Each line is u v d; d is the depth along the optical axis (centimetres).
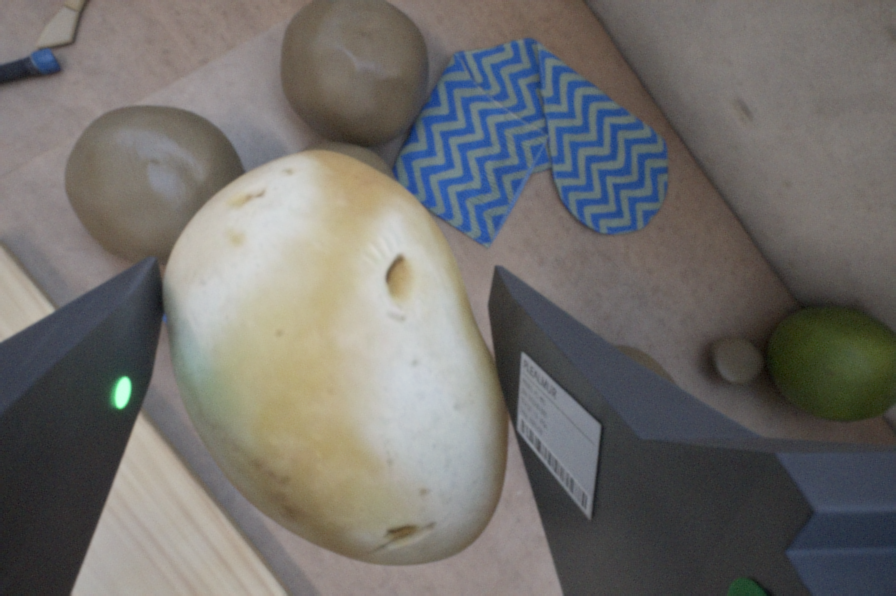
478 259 39.7
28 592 8.4
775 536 5.9
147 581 31.6
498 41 41.7
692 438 8.0
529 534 38.6
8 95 46.9
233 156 31.8
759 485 6.1
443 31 40.8
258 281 10.5
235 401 10.7
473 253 39.7
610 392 8.9
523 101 41.4
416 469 11.1
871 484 5.8
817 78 34.9
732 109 40.2
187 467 33.1
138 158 28.6
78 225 34.2
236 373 10.6
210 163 29.8
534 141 40.9
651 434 8.1
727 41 37.7
